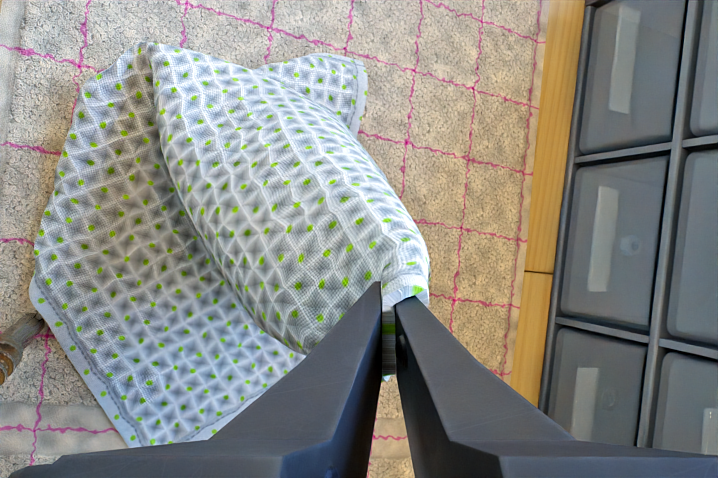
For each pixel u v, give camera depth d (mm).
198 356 270
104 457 52
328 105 281
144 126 246
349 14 297
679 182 290
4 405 242
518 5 341
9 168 239
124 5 254
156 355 262
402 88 311
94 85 230
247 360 280
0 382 164
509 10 338
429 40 317
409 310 109
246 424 75
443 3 320
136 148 247
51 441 249
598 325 328
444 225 326
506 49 339
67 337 246
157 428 264
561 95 362
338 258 148
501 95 339
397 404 319
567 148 366
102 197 243
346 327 102
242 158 199
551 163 361
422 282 117
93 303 249
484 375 86
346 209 158
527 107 347
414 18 312
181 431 269
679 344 279
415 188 317
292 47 285
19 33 238
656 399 291
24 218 242
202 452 55
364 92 288
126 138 242
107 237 248
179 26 263
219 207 192
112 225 248
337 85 281
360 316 107
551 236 364
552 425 73
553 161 361
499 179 340
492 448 59
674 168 290
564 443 65
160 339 263
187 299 267
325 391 82
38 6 240
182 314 267
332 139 200
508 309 347
